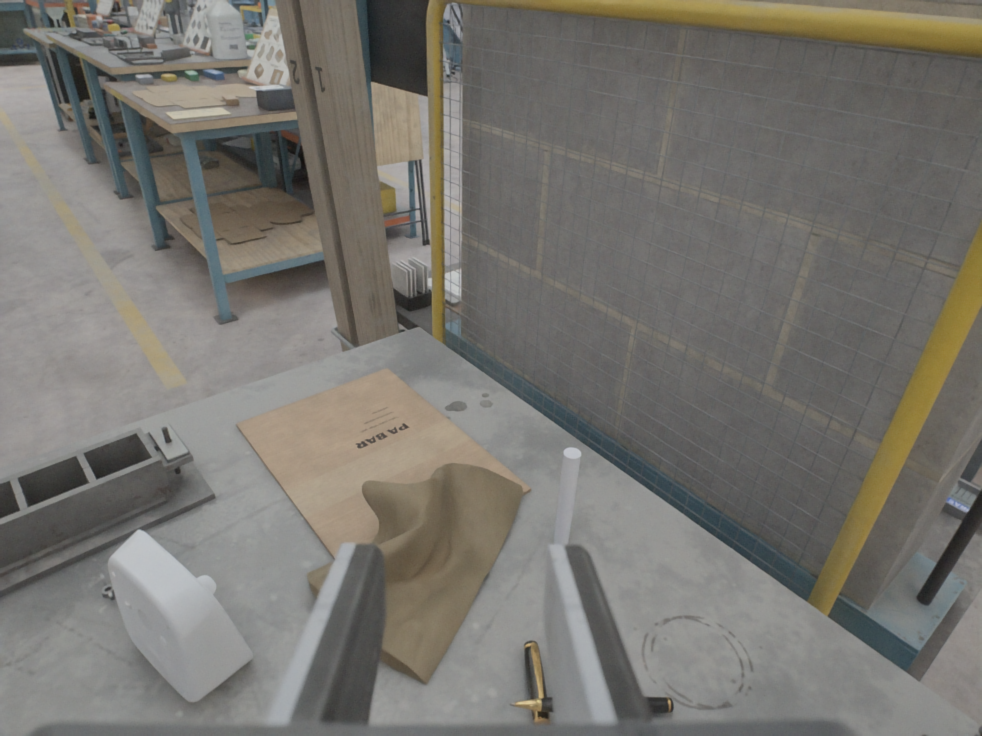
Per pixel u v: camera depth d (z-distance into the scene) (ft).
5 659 1.607
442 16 2.989
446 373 2.843
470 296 3.823
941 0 1.625
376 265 3.954
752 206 2.051
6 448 6.190
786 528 2.349
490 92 3.108
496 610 1.797
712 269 2.438
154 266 10.005
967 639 4.719
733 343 2.469
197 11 11.243
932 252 1.830
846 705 1.585
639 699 0.290
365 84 3.397
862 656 1.705
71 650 1.638
